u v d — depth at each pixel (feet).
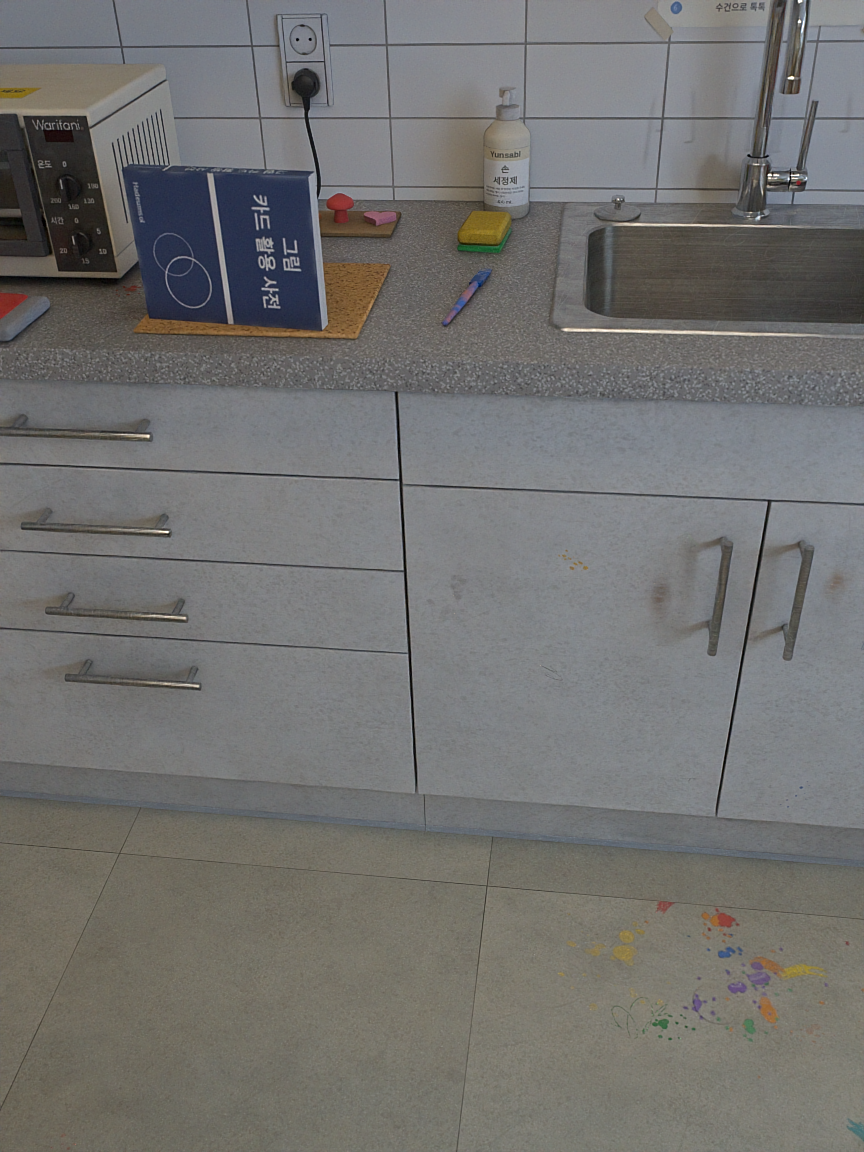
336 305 4.411
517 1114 4.657
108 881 5.737
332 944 5.379
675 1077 4.771
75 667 5.315
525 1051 4.890
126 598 5.021
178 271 4.201
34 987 5.231
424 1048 4.916
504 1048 4.905
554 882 5.647
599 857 5.771
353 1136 4.601
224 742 5.474
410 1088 4.765
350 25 5.185
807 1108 4.641
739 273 5.227
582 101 5.240
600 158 5.377
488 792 5.428
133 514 4.743
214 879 5.727
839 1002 5.042
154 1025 5.049
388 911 5.530
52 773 6.104
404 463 4.417
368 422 4.332
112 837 5.983
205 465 4.550
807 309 5.270
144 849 5.907
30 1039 5.009
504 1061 4.854
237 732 5.422
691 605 4.626
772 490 4.266
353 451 4.417
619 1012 5.033
